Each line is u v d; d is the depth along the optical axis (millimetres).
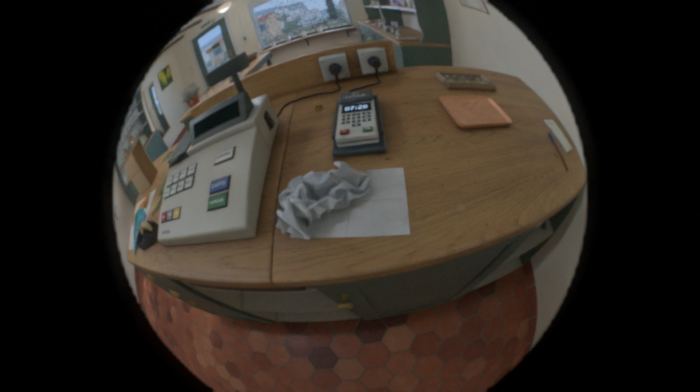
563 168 287
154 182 610
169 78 2359
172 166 434
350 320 1037
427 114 461
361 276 291
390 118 471
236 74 384
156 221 445
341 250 307
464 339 811
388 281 397
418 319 967
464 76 543
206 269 320
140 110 1536
